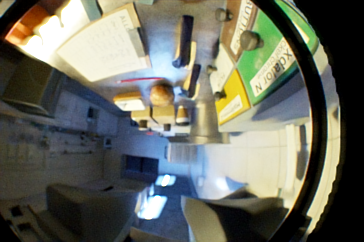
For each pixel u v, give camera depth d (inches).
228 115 5.29
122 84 11.88
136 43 5.57
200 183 38.44
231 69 3.95
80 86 60.73
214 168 27.70
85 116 82.68
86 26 3.77
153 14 3.45
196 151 49.65
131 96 13.02
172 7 2.81
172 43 5.60
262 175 6.89
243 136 13.26
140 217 28.62
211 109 14.01
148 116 18.39
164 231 22.17
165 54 6.81
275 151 5.31
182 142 54.00
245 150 12.30
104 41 5.37
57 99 33.13
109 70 8.94
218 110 7.06
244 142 12.83
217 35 3.83
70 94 67.30
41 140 49.72
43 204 37.30
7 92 10.23
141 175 115.00
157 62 7.87
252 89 2.56
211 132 13.05
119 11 3.13
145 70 9.13
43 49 4.28
